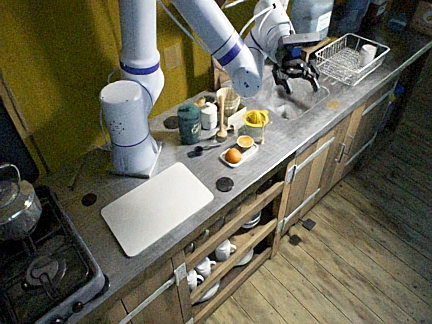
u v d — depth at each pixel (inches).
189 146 55.12
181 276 50.06
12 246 39.16
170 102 65.92
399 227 85.23
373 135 89.83
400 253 80.05
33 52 43.90
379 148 103.41
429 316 69.69
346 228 85.22
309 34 36.14
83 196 47.84
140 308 45.98
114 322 43.20
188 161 52.63
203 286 58.61
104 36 49.71
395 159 102.67
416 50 77.84
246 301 72.38
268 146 54.88
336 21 79.46
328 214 88.38
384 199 91.70
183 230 43.57
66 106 50.82
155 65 48.04
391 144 107.57
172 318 55.61
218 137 55.04
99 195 47.94
